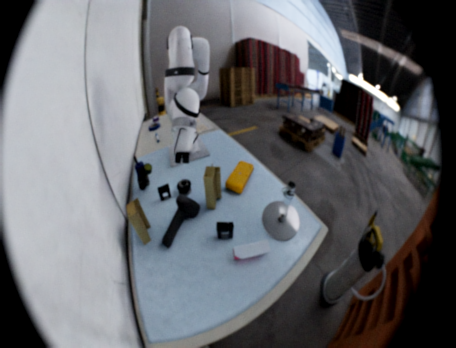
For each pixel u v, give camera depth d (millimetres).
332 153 2398
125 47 634
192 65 362
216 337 160
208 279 276
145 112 1912
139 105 1382
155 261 303
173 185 544
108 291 134
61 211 78
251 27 5640
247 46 5101
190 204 385
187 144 365
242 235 368
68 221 92
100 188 268
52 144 67
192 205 391
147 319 169
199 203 469
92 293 81
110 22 259
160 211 442
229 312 209
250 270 286
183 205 370
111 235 262
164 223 405
